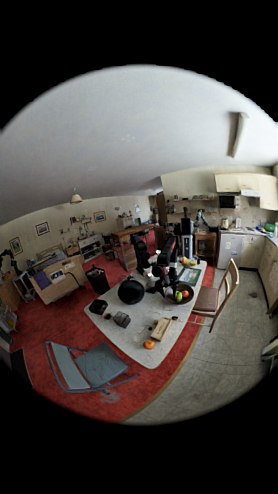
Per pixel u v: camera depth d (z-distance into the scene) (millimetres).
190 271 989
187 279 888
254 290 986
